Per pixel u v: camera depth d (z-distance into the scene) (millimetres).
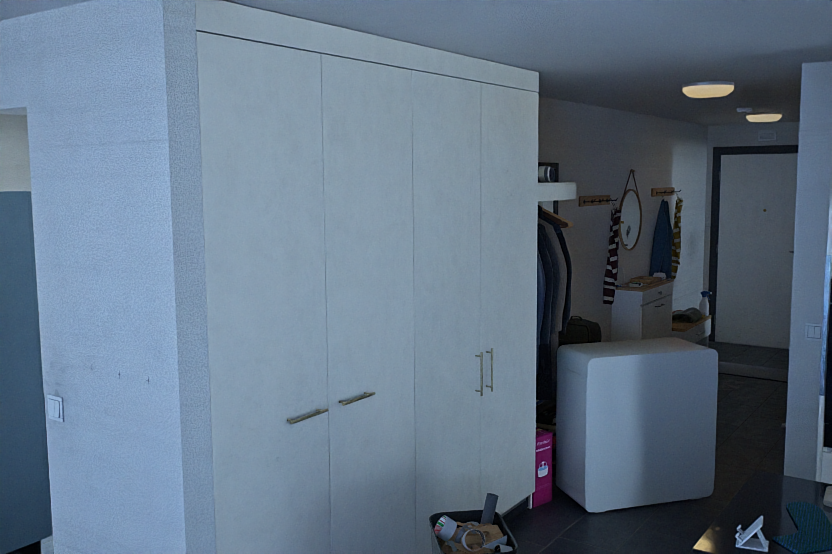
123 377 2626
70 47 2614
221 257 2579
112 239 2587
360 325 3179
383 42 3193
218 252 2567
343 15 2786
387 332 3326
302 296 2897
